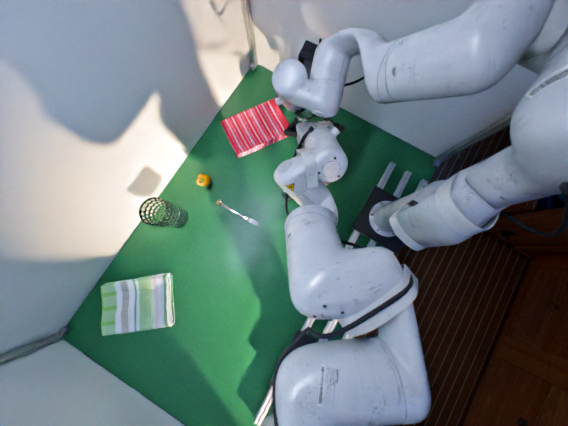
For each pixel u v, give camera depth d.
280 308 0.746
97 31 0.401
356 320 0.239
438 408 1.415
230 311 0.742
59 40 0.363
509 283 1.559
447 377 1.447
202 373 0.708
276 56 0.823
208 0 0.573
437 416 1.407
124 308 0.724
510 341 1.361
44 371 0.604
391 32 0.550
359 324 0.237
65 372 0.631
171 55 0.560
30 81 0.358
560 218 1.143
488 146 1.745
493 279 1.562
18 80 0.345
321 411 0.227
